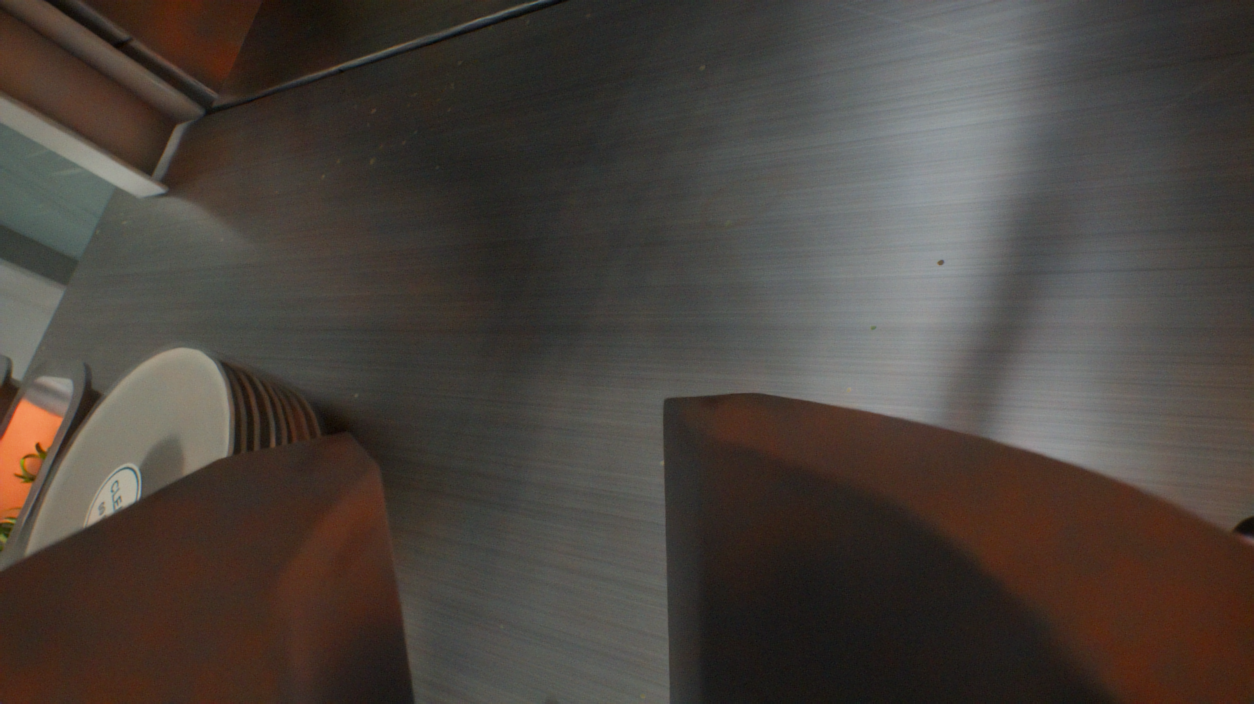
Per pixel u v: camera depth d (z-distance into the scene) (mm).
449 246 436
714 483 73
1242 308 219
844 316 286
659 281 341
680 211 350
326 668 54
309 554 52
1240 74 242
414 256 451
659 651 277
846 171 309
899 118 304
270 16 711
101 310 684
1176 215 237
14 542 451
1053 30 282
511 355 376
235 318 543
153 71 697
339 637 58
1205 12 255
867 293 284
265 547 52
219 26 707
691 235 341
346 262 490
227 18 712
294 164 581
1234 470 207
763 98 347
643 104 390
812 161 320
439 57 521
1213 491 207
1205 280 226
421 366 410
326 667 54
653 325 334
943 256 273
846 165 310
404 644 76
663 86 387
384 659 69
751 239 322
